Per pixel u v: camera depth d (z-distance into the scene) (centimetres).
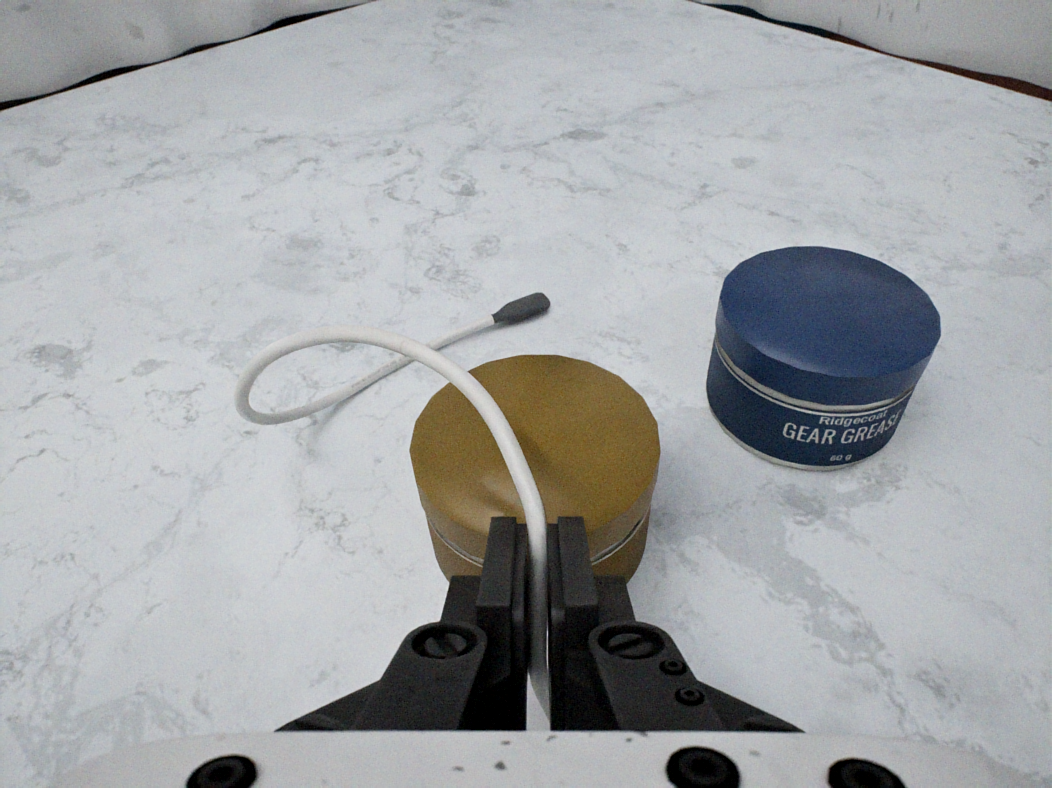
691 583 20.1
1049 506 21.4
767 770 6.5
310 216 35.2
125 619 20.1
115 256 33.5
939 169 35.8
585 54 48.7
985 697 17.5
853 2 47.7
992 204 33.3
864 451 22.1
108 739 17.7
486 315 29.0
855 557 20.5
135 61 51.3
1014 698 17.5
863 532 21.0
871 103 41.5
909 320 21.0
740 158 37.4
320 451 24.3
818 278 22.6
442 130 41.3
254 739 7.1
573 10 55.3
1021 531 20.8
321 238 33.7
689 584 20.1
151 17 49.9
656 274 30.5
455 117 42.4
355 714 9.5
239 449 24.5
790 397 20.9
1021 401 24.4
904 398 21.2
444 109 43.3
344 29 54.6
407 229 33.9
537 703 18.0
